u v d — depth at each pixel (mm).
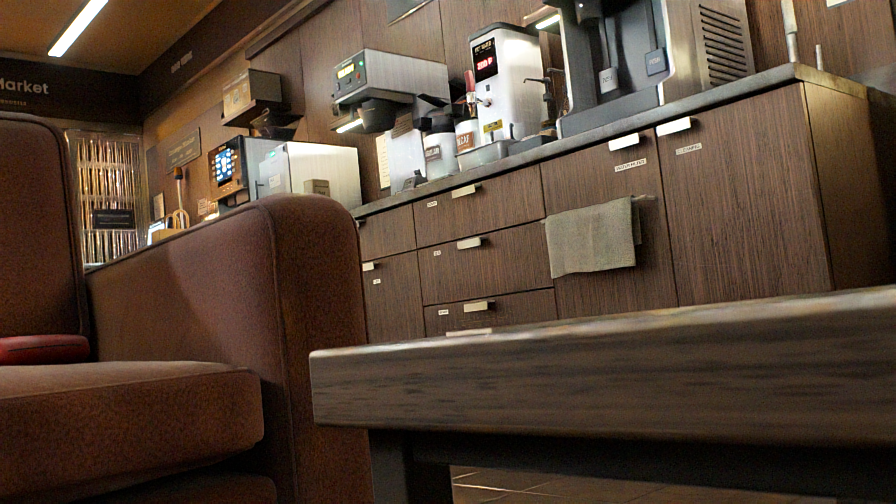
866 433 201
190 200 5453
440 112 3025
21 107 5569
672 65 1994
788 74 1601
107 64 5978
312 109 4217
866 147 1797
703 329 235
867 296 203
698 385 236
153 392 697
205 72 5231
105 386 681
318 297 836
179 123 5610
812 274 1590
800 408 213
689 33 2065
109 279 1176
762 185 1667
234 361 859
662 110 1826
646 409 251
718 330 231
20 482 619
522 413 292
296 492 801
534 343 287
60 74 5780
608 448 293
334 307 848
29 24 5158
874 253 1737
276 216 834
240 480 783
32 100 5625
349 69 3088
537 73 2810
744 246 1700
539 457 319
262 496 783
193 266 935
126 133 6058
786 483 242
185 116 5529
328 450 818
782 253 1637
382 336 2700
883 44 2073
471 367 312
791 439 216
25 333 1128
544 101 2735
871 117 1846
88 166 5910
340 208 885
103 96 5966
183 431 710
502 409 300
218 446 730
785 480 242
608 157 1968
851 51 2134
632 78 2224
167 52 5698
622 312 1944
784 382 216
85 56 5781
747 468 251
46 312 1154
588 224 1949
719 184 1742
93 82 5931
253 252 835
